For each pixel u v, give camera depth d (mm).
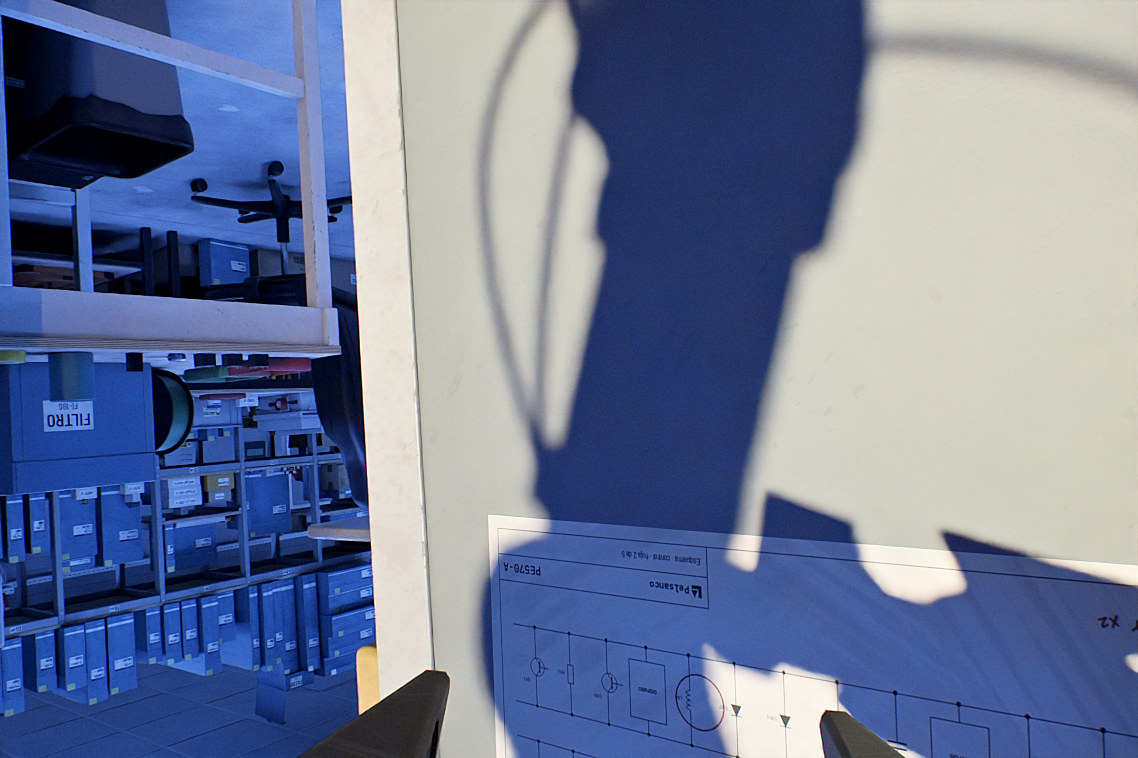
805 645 312
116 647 4509
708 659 337
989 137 273
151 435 1805
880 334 295
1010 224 270
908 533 290
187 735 5727
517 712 399
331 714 5963
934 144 284
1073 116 259
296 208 3509
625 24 359
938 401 284
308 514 5672
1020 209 268
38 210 3680
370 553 5892
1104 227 254
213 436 5054
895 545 293
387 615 453
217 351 1673
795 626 314
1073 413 260
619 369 363
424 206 436
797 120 313
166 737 5715
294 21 1917
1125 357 251
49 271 3884
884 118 294
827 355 307
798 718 314
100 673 4438
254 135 2925
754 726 325
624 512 362
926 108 285
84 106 1645
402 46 445
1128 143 250
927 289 285
